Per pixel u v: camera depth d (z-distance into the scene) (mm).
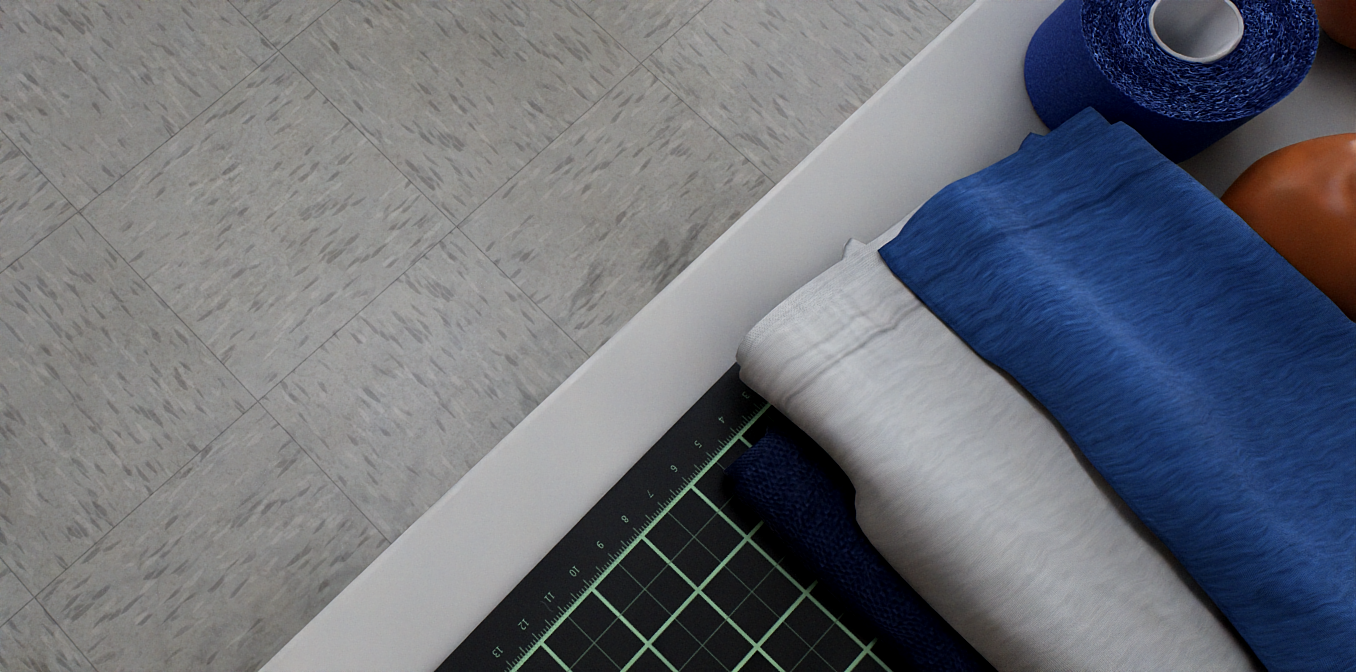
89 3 1513
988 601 392
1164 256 441
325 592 1318
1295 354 426
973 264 437
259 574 1322
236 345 1394
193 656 1298
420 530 436
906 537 401
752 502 426
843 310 439
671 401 451
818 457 426
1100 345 416
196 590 1317
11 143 1459
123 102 1477
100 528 1333
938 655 410
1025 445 420
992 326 432
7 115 1469
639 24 1519
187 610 1311
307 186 1451
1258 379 425
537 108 1485
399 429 1370
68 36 1500
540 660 422
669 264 1431
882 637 418
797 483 422
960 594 396
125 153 1458
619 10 1524
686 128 1481
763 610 428
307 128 1472
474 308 1412
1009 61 493
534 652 422
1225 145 483
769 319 431
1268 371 426
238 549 1329
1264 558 390
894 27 1523
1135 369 412
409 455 1362
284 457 1359
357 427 1370
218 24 1509
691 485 440
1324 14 481
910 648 413
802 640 425
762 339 427
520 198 1452
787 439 429
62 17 1507
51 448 1357
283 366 1388
